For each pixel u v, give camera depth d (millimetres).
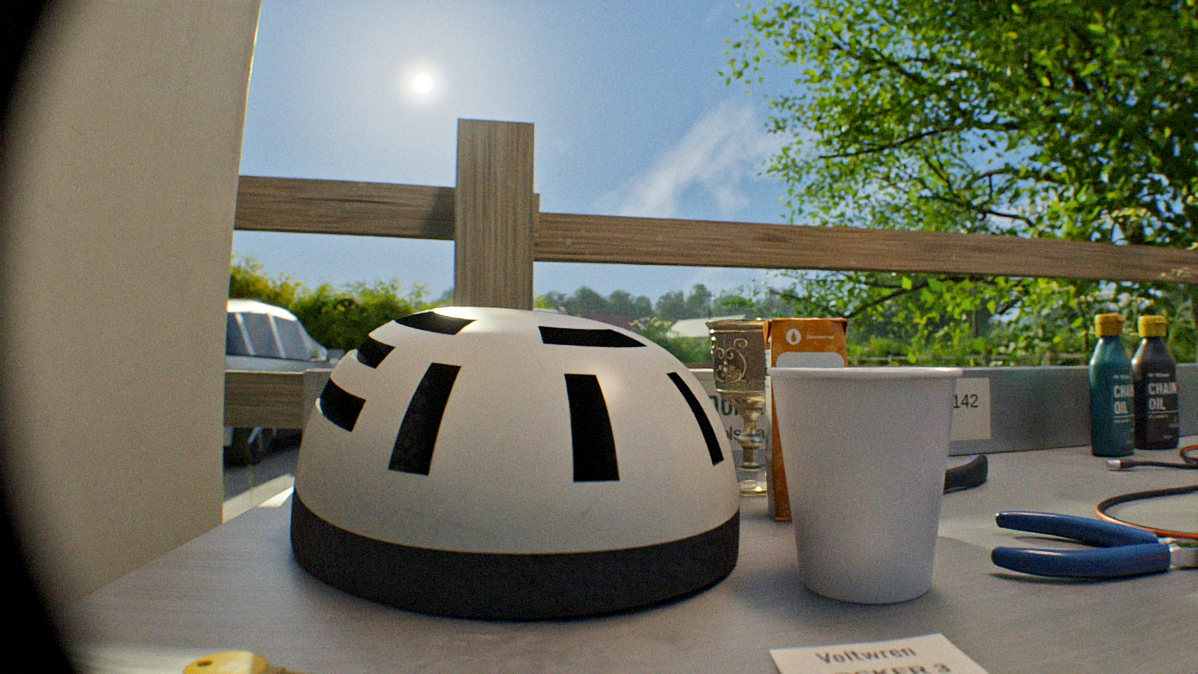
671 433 246
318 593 229
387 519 224
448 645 192
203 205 423
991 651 186
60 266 270
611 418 237
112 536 310
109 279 315
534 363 251
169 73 363
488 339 265
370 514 228
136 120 332
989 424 606
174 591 215
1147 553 243
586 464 423
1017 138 4463
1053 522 305
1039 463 539
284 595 224
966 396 602
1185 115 3930
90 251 296
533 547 215
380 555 224
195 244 414
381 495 228
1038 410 624
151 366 360
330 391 323
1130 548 244
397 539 221
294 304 10985
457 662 181
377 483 230
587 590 216
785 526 345
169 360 382
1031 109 7942
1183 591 221
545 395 239
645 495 229
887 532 229
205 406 432
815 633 206
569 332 291
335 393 324
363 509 230
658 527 228
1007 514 317
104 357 311
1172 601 213
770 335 368
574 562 216
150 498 354
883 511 229
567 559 216
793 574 266
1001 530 327
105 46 291
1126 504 370
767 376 374
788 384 247
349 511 234
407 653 185
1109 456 557
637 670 180
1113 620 202
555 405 236
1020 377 621
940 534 324
